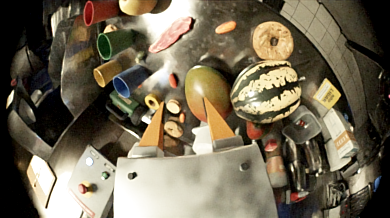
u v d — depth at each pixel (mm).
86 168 211
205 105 137
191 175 65
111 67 275
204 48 226
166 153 459
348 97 607
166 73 297
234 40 196
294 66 182
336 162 168
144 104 427
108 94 480
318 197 390
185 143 503
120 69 317
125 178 60
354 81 432
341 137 122
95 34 230
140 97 404
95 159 254
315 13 379
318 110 217
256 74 154
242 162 70
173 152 453
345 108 155
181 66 271
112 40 166
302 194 320
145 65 296
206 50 228
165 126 442
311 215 261
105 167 258
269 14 135
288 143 351
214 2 151
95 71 249
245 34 181
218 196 55
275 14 130
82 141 306
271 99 136
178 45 234
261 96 145
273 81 135
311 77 176
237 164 69
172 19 193
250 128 265
